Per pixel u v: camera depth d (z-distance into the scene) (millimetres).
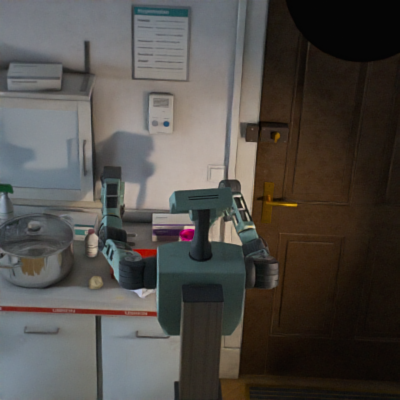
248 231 3528
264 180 4029
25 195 4059
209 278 3028
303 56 3736
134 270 3092
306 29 1687
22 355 3765
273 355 4559
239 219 3556
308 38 1715
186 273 3012
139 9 3625
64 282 3735
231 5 3614
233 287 3053
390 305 4388
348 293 4350
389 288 4335
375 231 4162
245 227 3537
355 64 3742
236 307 3099
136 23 3655
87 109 3832
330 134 3911
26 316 3658
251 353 4554
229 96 3819
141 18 3644
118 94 3822
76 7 3629
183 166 3998
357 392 4561
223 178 4020
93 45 3711
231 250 3126
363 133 3902
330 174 4014
